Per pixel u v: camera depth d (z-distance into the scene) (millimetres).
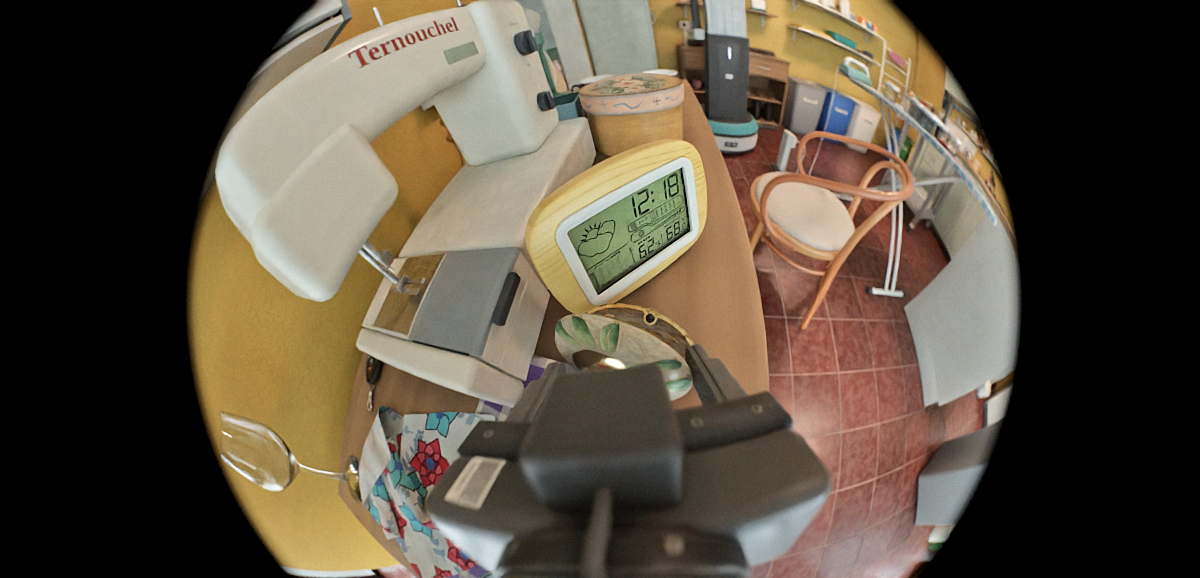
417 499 144
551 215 151
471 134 245
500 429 80
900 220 643
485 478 55
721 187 290
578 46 1155
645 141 329
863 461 513
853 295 869
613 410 51
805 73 1244
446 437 194
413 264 213
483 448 70
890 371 637
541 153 270
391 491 154
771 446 50
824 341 820
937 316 456
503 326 176
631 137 325
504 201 228
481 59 152
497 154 274
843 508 446
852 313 833
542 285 234
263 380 102
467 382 140
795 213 618
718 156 329
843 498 471
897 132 970
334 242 80
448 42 106
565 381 67
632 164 158
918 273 767
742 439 59
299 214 55
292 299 171
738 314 205
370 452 171
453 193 273
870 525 321
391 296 198
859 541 303
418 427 200
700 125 393
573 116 356
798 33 886
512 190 236
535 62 214
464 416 203
